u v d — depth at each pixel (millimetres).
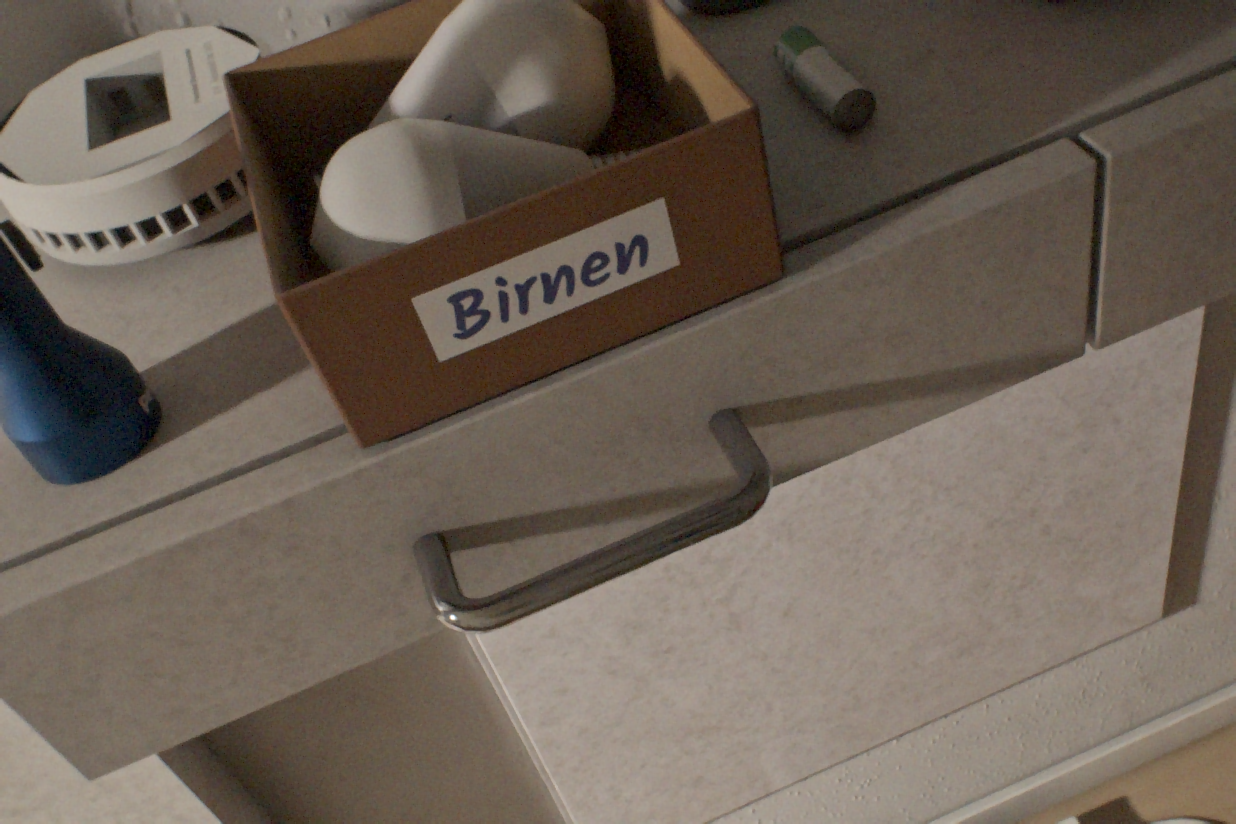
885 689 973
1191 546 1010
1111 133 368
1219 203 389
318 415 355
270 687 383
